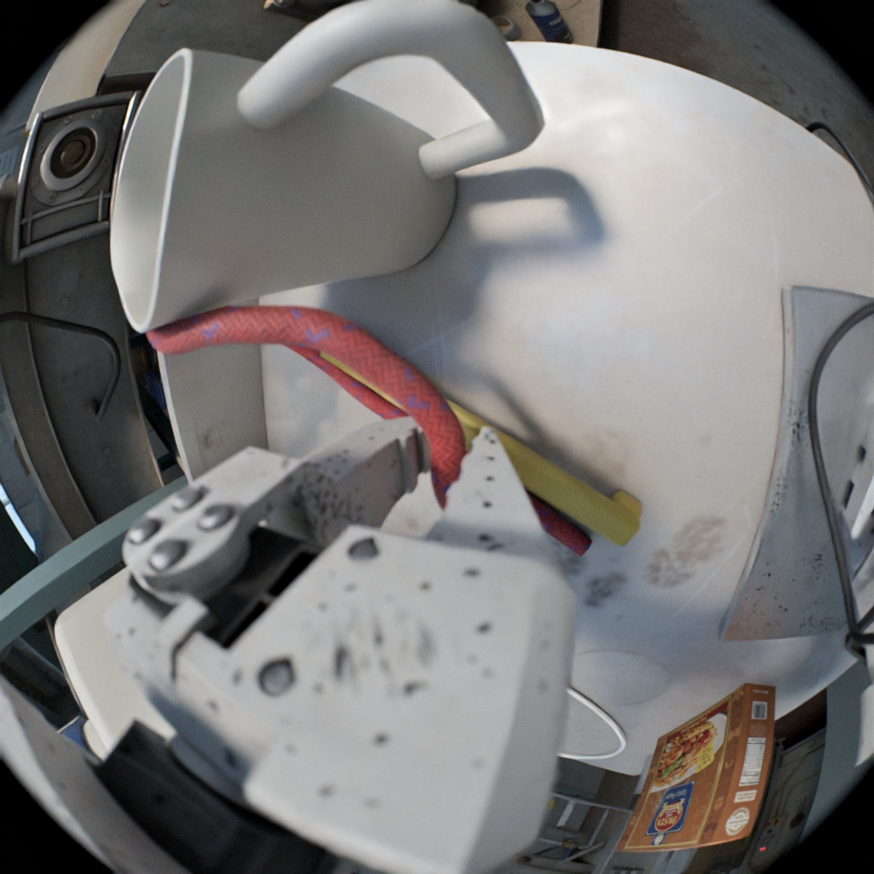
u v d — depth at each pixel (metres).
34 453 0.211
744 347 0.089
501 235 0.122
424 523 0.214
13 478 1.161
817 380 0.061
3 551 0.263
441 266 0.141
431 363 0.165
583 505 0.127
